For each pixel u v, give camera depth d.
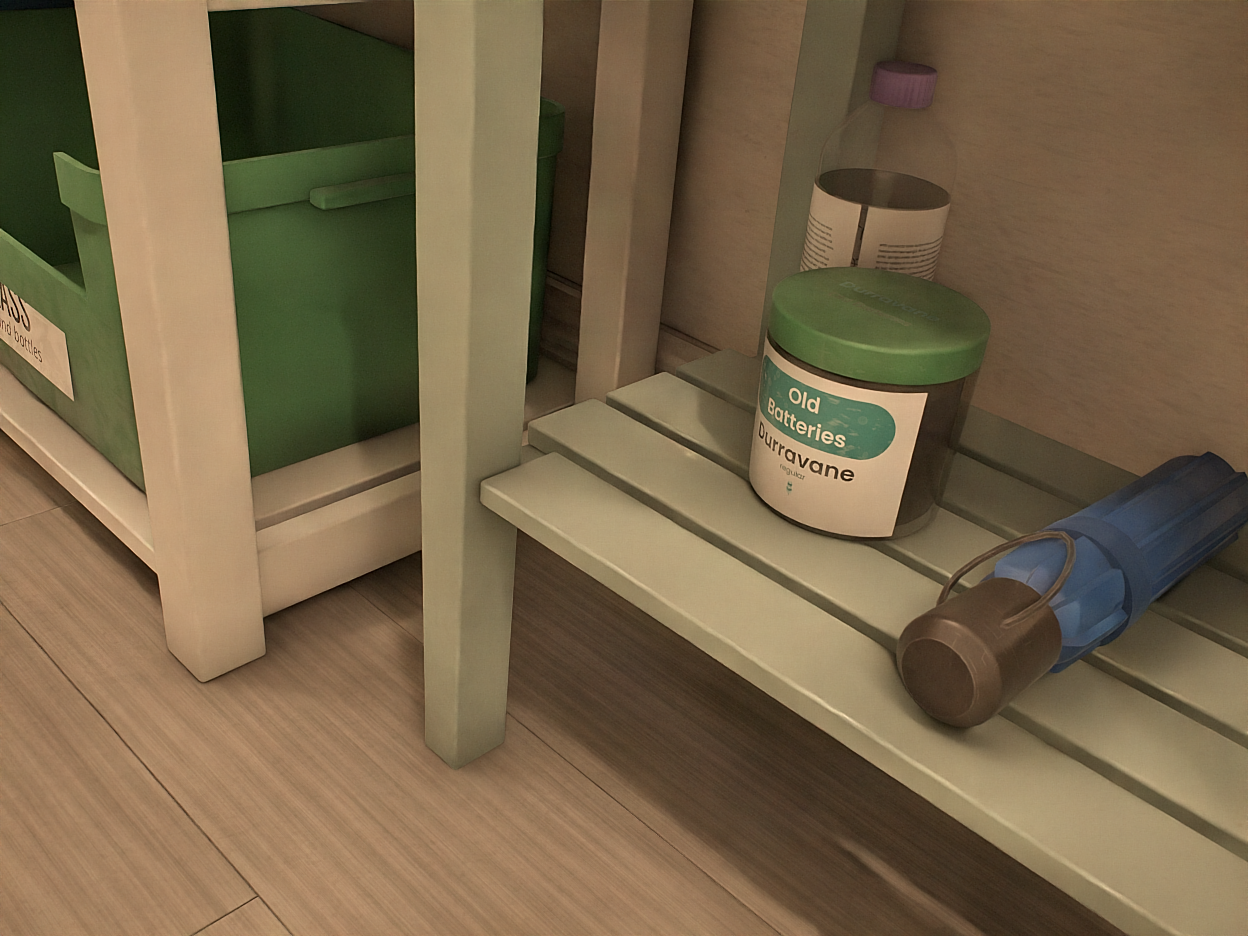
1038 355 0.718
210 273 0.620
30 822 0.632
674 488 0.597
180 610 0.717
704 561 0.544
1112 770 0.453
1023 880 0.653
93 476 0.792
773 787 0.696
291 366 0.783
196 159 0.590
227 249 0.622
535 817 0.662
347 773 0.679
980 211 0.715
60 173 0.678
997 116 0.690
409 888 0.614
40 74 0.996
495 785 0.680
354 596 0.818
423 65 0.508
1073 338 0.699
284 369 0.780
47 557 0.829
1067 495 0.627
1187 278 0.644
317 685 0.739
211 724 0.703
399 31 1.052
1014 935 0.621
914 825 0.680
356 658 0.764
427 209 0.537
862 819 0.681
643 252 0.856
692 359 0.914
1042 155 0.679
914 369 0.519
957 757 0.447
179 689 0.727
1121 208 0.657
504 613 0.656
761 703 0.758
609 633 0.806
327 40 1.048
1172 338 0.659
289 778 0.672
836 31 0.672
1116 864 0.409
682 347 0.919
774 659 0.488
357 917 0.597
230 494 0.687
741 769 0.707
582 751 0.708
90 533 0.857
